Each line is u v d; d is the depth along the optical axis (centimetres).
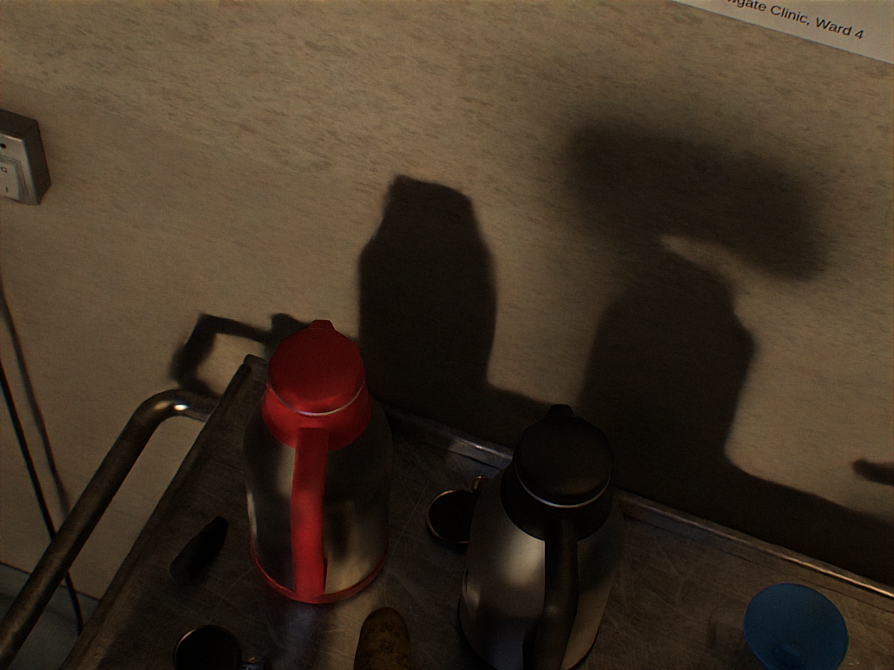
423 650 116.8
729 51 94.4
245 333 139.2
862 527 127.8
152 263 135.8
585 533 100.8
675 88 98.3
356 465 105.8
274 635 116.7
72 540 120.8
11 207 137.1
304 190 120.1
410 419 127.0
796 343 113.0
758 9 91.0
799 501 128.2
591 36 97.5
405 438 128.4
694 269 110.8
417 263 122.0
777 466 125.5
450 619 118.5
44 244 139.9
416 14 101.4
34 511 187.6
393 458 127.1
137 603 117.6
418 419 127.0
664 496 134.9
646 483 134.4
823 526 129.7
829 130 96.4
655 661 117.4
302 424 101.9
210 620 117.2
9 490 185.4
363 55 106.2
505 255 117.3
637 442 130.1
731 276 110.0
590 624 110.3
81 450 169.9
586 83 100.7
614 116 102.1
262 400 107.0
